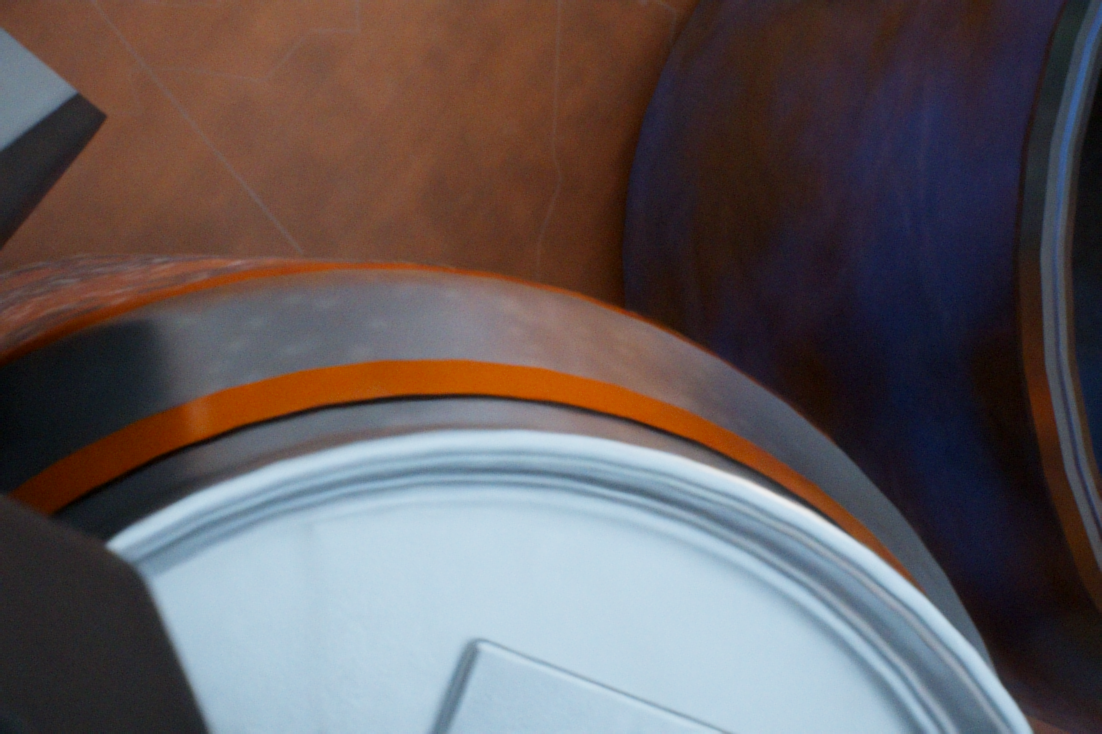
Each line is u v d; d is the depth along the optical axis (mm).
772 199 175
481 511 88
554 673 88
